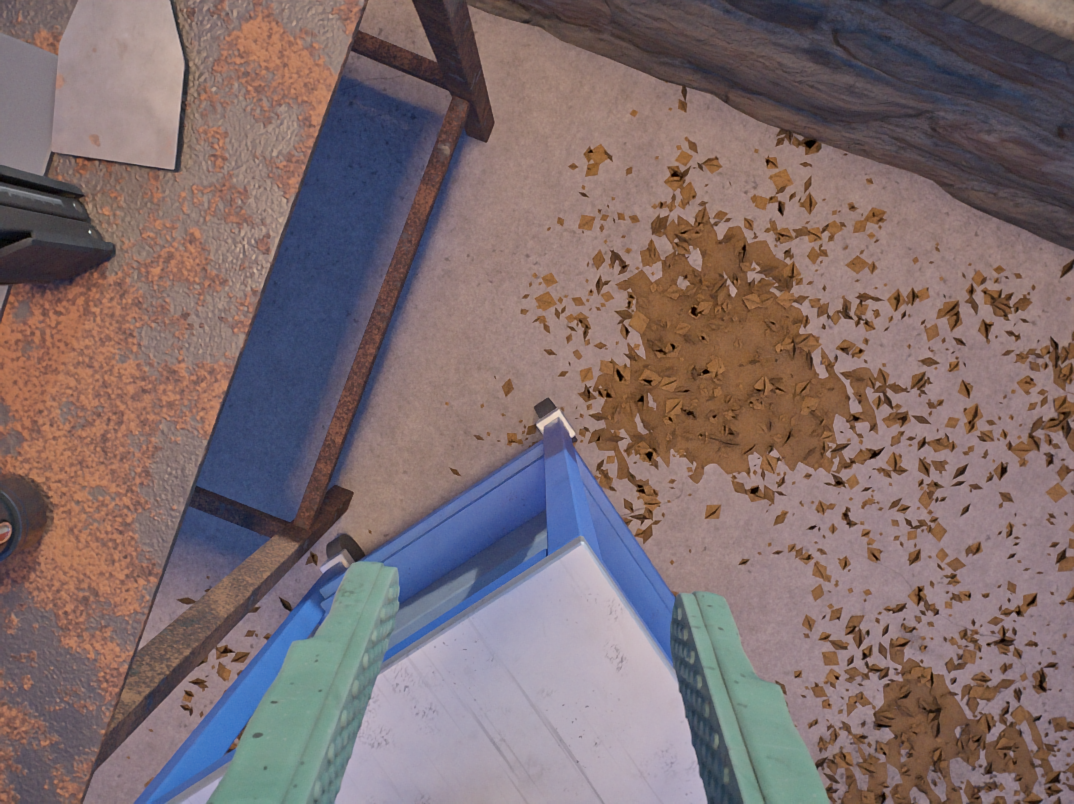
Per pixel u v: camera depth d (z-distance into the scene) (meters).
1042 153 0.846
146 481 0.412
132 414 0.408
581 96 1.060
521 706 0.474
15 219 0.332
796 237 1.072
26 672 0.425
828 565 1.128
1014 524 1.117
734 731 0.140
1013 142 0.848
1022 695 1.145
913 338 1.089
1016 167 0.905
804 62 0.846
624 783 0.478
